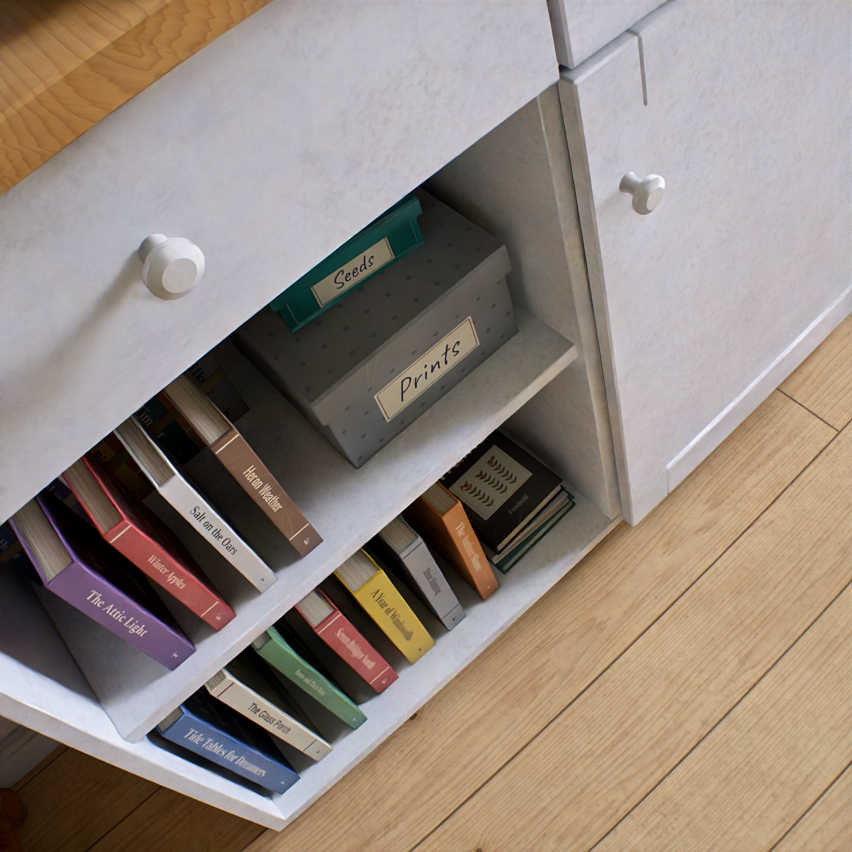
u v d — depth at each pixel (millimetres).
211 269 452
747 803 931
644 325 784
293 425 818
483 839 978
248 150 424
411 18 438
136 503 700
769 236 857
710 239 782
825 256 982
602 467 956
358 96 446
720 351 938
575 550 1050
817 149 819
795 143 783
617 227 667
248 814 896
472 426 772
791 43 683
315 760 992
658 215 704
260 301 486
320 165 458
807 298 1018
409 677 1018
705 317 867
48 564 584
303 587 736
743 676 1003
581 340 773
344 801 1037
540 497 1031
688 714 997
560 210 646
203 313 465
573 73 549
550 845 958
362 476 772
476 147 677
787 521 1085
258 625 726
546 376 789
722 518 1108
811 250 946
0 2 373
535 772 1004
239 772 882
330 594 1096
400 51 446
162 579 643
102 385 449
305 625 1082
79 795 1114
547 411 974
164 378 473
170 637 689
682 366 897
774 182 800
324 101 435
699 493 1133
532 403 996
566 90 555
